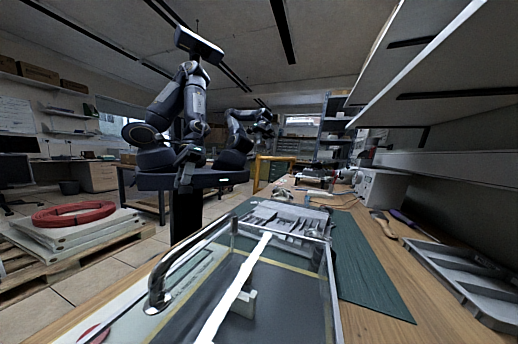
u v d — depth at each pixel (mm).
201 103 497
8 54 2049
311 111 4181
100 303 186
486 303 212
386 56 577
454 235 414
